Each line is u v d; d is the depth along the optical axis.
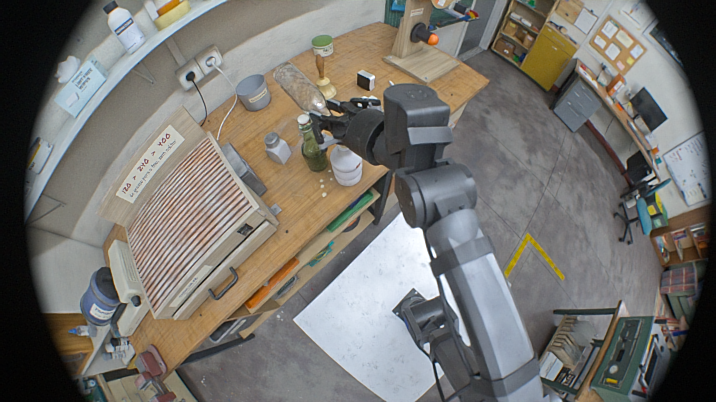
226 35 0.506
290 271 0.841
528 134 1.819
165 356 0.371
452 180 0.203
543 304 1.265
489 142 1.745
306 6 0.628
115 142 0.387
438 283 0.194
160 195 0.419
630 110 1.216
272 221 0.498
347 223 0.923
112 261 0.322
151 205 0.408
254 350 1.146
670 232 1.023
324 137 0.324
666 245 1.134
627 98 1.172
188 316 0.415
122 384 0.415
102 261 0.449
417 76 0.716
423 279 0.527
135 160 0.321
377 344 0.470
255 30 0.576
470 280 0.164
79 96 0.148
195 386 0.959
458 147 1.707
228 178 0.445
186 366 1.014
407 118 0.187
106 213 0.291
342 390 1.083
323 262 1.222
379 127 0.273
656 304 1.043
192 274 0.361
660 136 0.931
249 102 0.619
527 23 1.619
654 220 1.283
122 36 0.168
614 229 1.481
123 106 0.350
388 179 0.842
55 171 0.189
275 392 1.044
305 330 0.476
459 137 1.745
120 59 0.235
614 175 1.755
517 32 1.973
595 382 0.426
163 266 0.358
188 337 0.411
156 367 0.327
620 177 1.758
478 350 0.145
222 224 0.401
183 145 0.432
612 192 1.654
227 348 0.844
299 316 0.488
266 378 1.078
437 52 0.789
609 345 0.517
